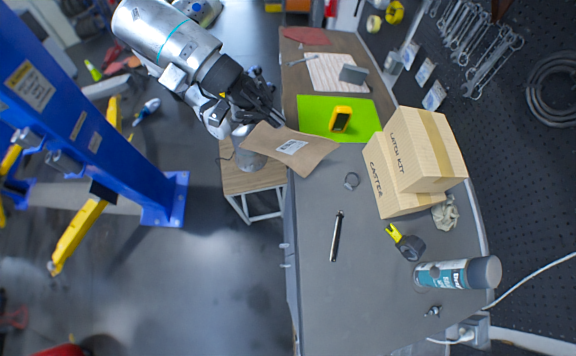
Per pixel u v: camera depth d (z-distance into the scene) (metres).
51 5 2.214
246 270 1.406
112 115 1.299
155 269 1.343
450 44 0.502
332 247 0.444
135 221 1.496
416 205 0.395
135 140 1.861
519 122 0.304
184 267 1.377
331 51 1.155
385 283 0.412
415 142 0.352
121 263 1.320
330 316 0.380
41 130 0.412
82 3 2.600
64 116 0.498
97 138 0.723
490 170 0.426
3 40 0.189
